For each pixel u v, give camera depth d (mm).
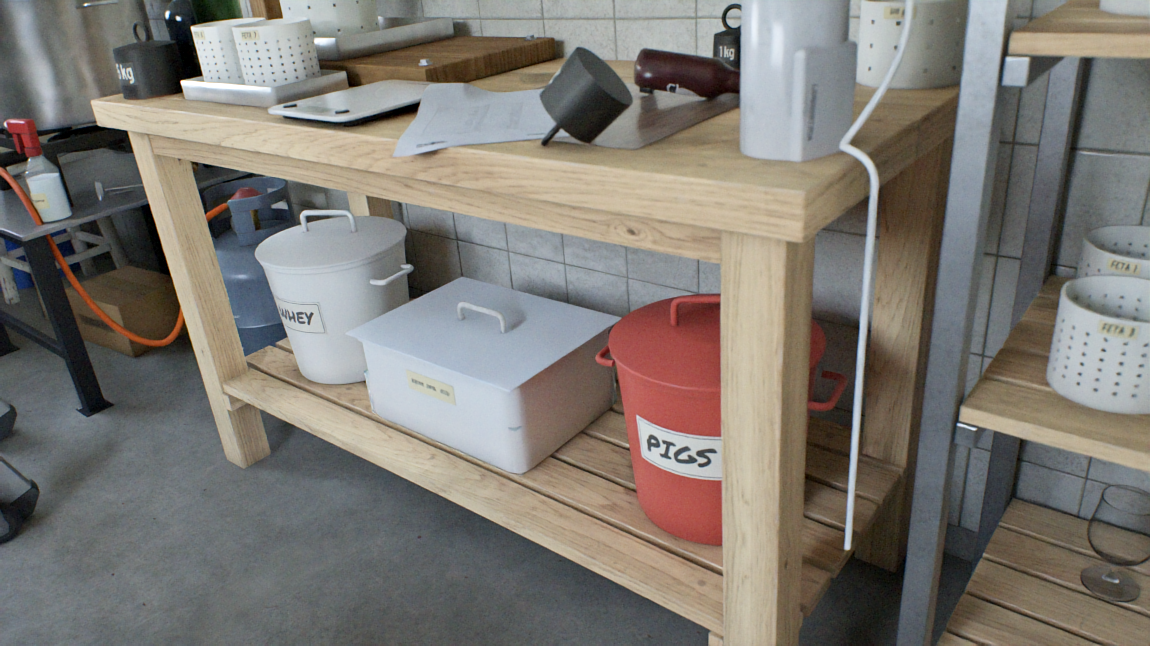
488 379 1230
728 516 910
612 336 1121
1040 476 1211
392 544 1476
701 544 1115
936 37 950
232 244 1903
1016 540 1147
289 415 1514
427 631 1288
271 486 1666
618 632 1254
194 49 1470
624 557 1104
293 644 1288
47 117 1948
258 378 1651
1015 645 990
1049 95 984
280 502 1616
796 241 694
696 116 942
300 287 1498
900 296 1135
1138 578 1068
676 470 1069
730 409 850
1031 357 898
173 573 1458
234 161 1291
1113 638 988
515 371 1245
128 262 2698
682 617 1270
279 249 1538
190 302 1579
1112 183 1015
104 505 1657
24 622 1379
